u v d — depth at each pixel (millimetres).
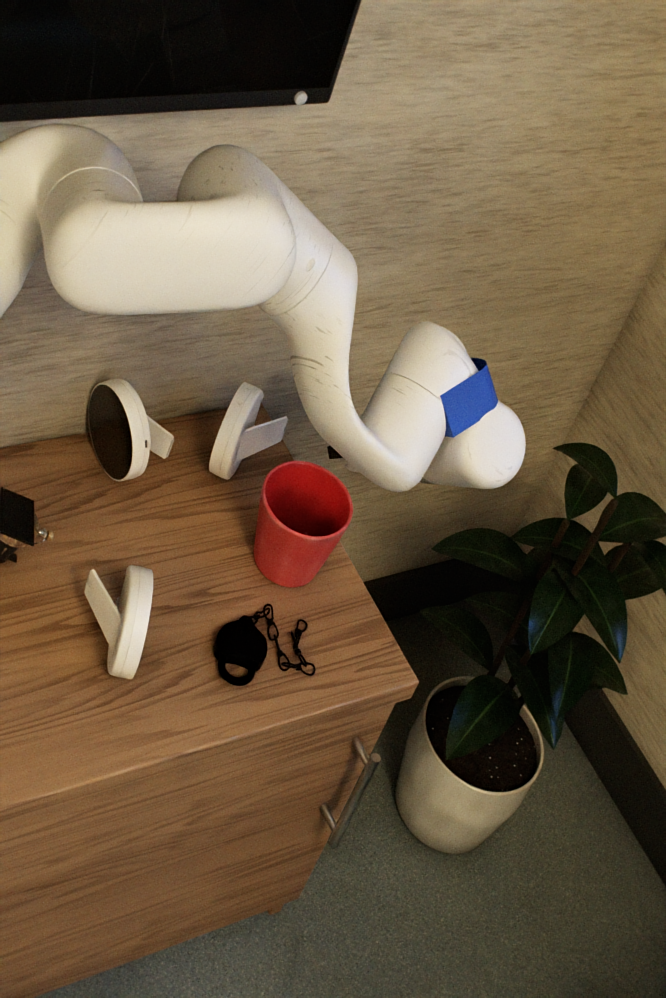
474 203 1854
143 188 1569
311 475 1738
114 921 1783
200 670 1623
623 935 2227
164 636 1637
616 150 1920
